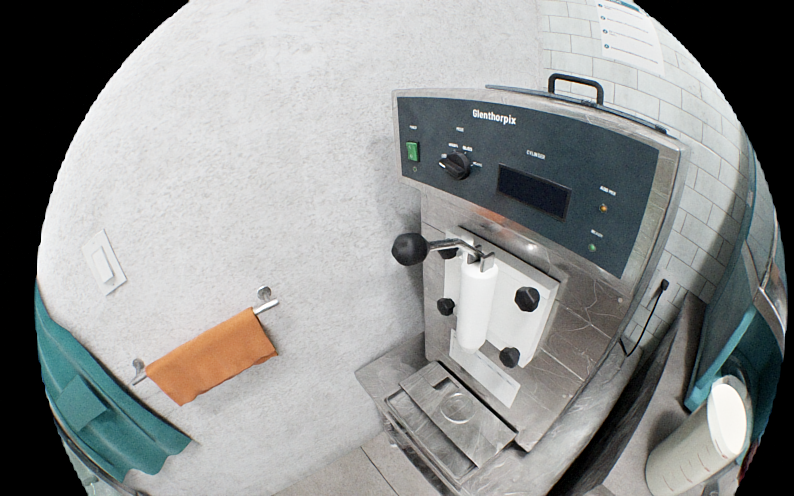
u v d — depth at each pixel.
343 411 1.017
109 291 0.332
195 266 0.456
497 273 0.400
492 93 0.253
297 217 0.550
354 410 1.058
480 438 0.614
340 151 0.526
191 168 0.360
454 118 0.311
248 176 0.440
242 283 0.544
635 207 0.194
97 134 0.169
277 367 0.719
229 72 0.300
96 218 0.258
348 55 0.404
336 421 1.025
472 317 0.437
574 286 0.346
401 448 1.070
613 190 0.205
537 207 0.285
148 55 0.148
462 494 0.581
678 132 0.428
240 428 0.736
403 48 0.450
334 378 0.887
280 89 0.379
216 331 0.494
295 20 0.297
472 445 0.603
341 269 0.691
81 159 0.162
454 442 0.613
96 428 0.327
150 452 0.508
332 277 0.687
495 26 0.506
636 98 0.481
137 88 0.188
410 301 0.917
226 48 0.263
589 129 0.193
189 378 0.491
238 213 0.466
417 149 0.391
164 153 0.309
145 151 0.280
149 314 0.422
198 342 0.474
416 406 0.712
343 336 0.815
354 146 0.537
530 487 0.572
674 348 0.470
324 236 0.614
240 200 0.455
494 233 0.424
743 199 0.312
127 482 0.474
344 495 1.071
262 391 0.725
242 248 0.507
